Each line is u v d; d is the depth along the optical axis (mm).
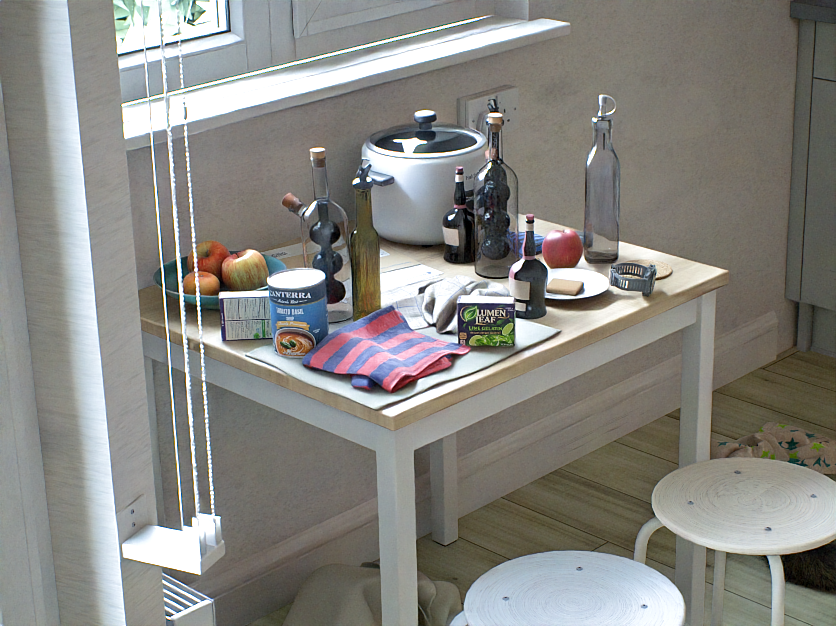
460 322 2776
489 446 3896
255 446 3400
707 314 3099
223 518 3386
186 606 2450
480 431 3868
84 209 2088
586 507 3894
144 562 2306
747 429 4241
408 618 2721
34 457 2232
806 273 4540
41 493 2255
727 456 4038
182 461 3278
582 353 2890
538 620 2598
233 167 3196
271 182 3268
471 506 3882
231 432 3347
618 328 2899
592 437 4138
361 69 3304
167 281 3017
